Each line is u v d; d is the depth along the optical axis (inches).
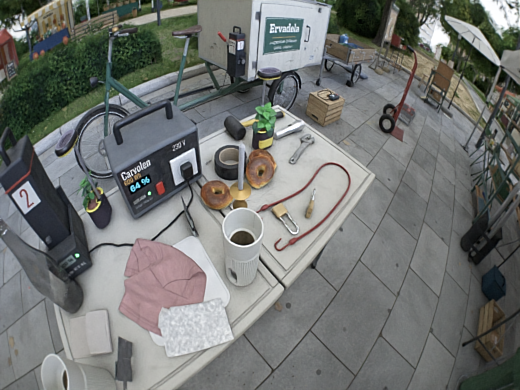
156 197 23.50
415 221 64.05
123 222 22.75
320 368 36.82
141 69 122.15
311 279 50.31
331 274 51.30
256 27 56.34
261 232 15.56
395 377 33.39
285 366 37.21
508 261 50.26
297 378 35.56
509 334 28.48
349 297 47.38
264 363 37.51
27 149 11.03
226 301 18.73
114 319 15.82
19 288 33.25
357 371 35.73
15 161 9.23
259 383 34.74
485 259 52.59
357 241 57.95
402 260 54.10
